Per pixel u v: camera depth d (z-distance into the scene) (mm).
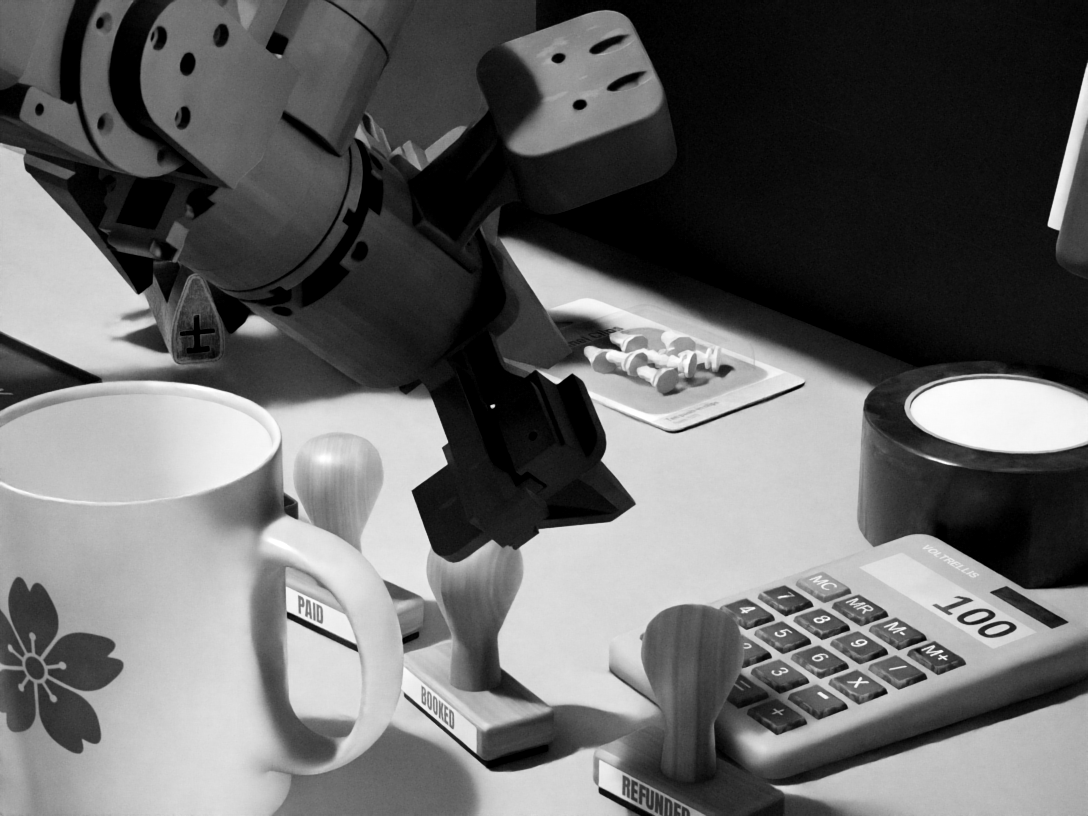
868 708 976
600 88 814
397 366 841
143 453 957
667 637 904
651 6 1415
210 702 895
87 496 957
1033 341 1260
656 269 1416
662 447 1215
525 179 812
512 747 964
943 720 990
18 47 688
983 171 1269
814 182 1347
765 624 1032
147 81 711
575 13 1457
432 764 966
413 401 1257
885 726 975
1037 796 951
